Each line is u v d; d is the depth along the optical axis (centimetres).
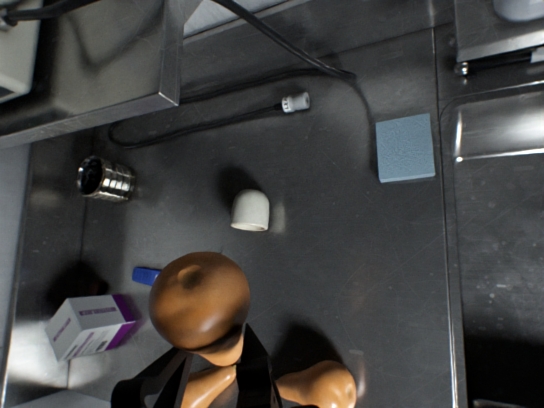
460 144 57.4
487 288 58.4
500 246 58.4
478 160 61.9
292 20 46.8
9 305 63.8
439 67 46.4
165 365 23.0
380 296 45.5
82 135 77.1
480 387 56.8
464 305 59.6
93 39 29.1
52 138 71.0
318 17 46.1
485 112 46.1
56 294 70.1
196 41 51.8
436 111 45.7
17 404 62.8
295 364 49.5
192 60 56.6
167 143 68.1
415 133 45.0
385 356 44.2
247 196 51.0
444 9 44.1
